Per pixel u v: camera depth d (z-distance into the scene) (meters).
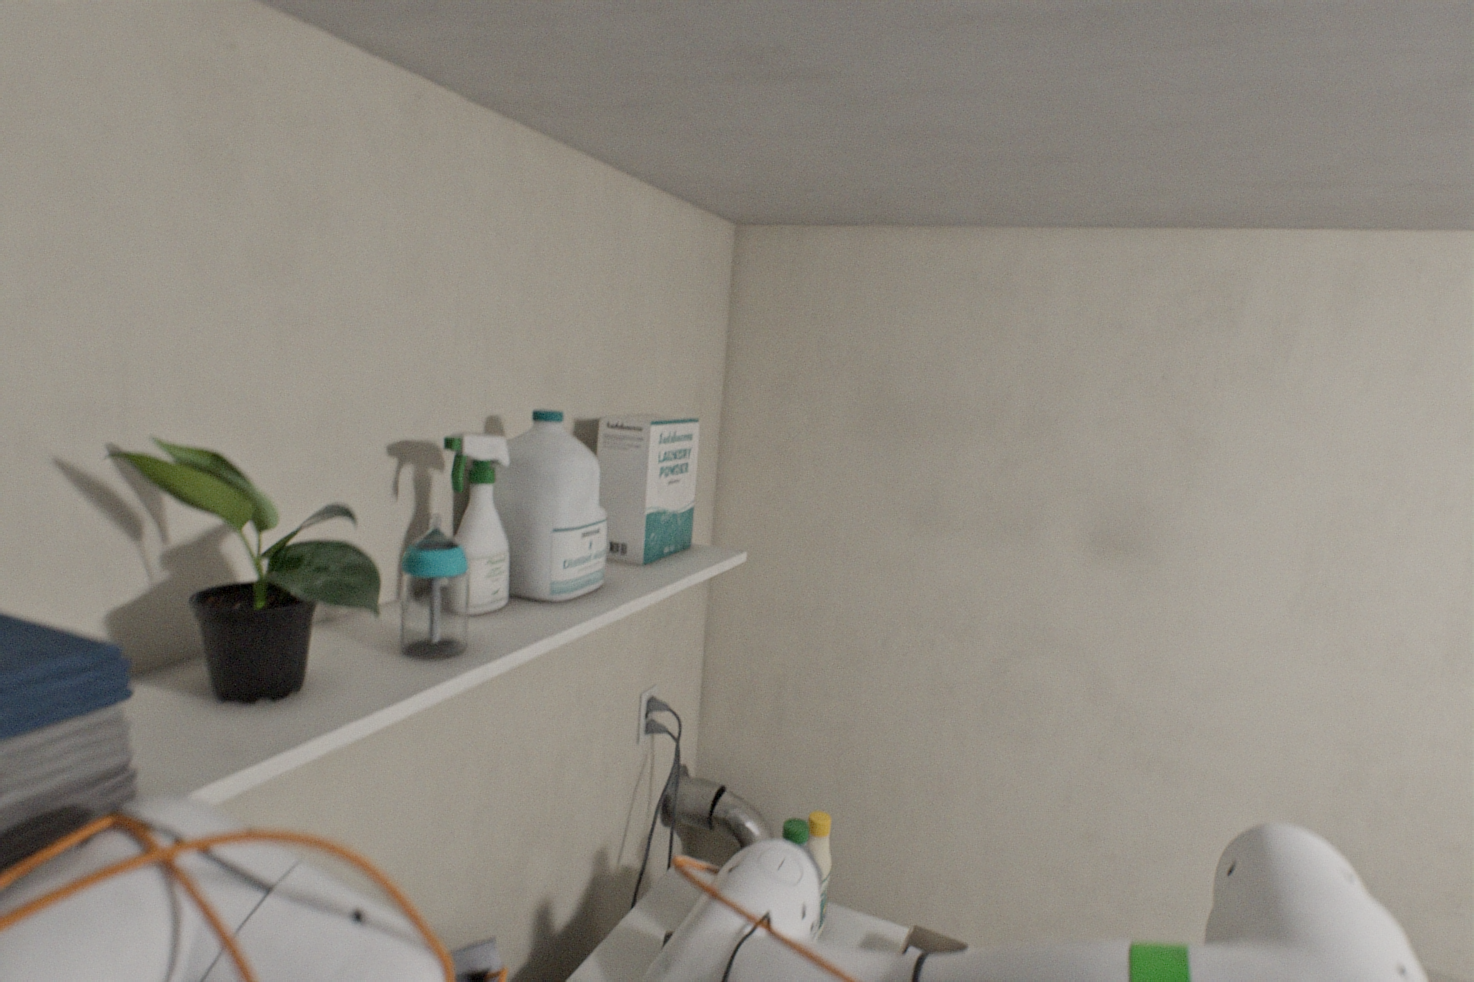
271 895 0.475
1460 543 1.453
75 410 0.726
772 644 1.999
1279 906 0.562
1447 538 1.459
